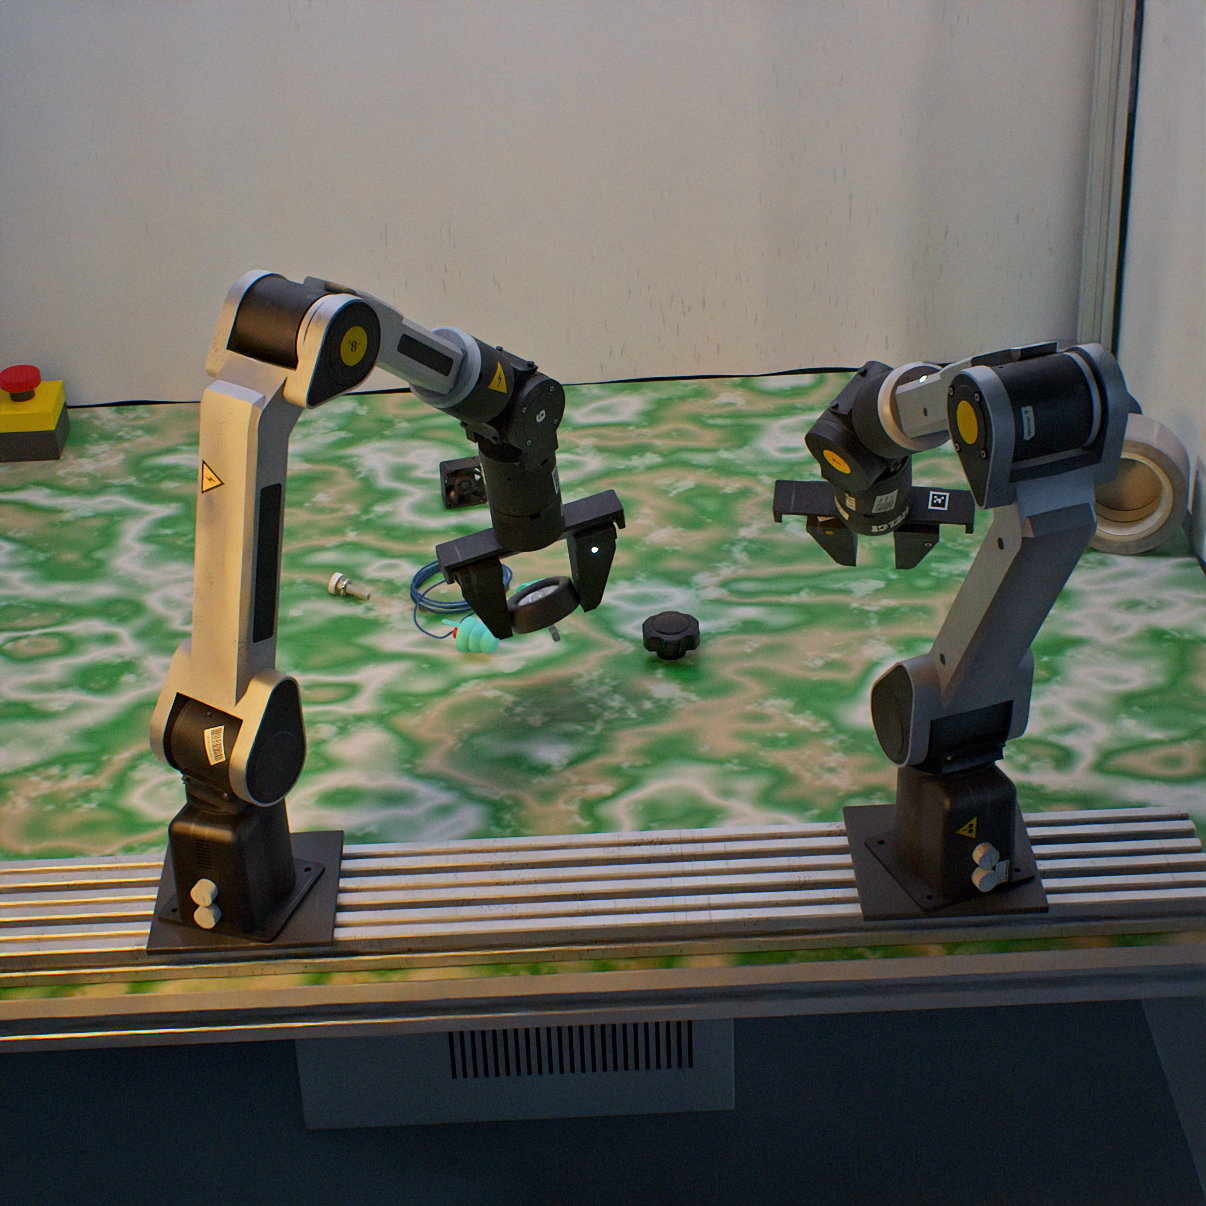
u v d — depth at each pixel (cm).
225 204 242.4
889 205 243.6
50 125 237.6
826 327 251.2
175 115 237.1
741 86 237.4
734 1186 223.4
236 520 161.7
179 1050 242.2
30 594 219.9
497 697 202.5
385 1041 226.6
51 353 249.6
